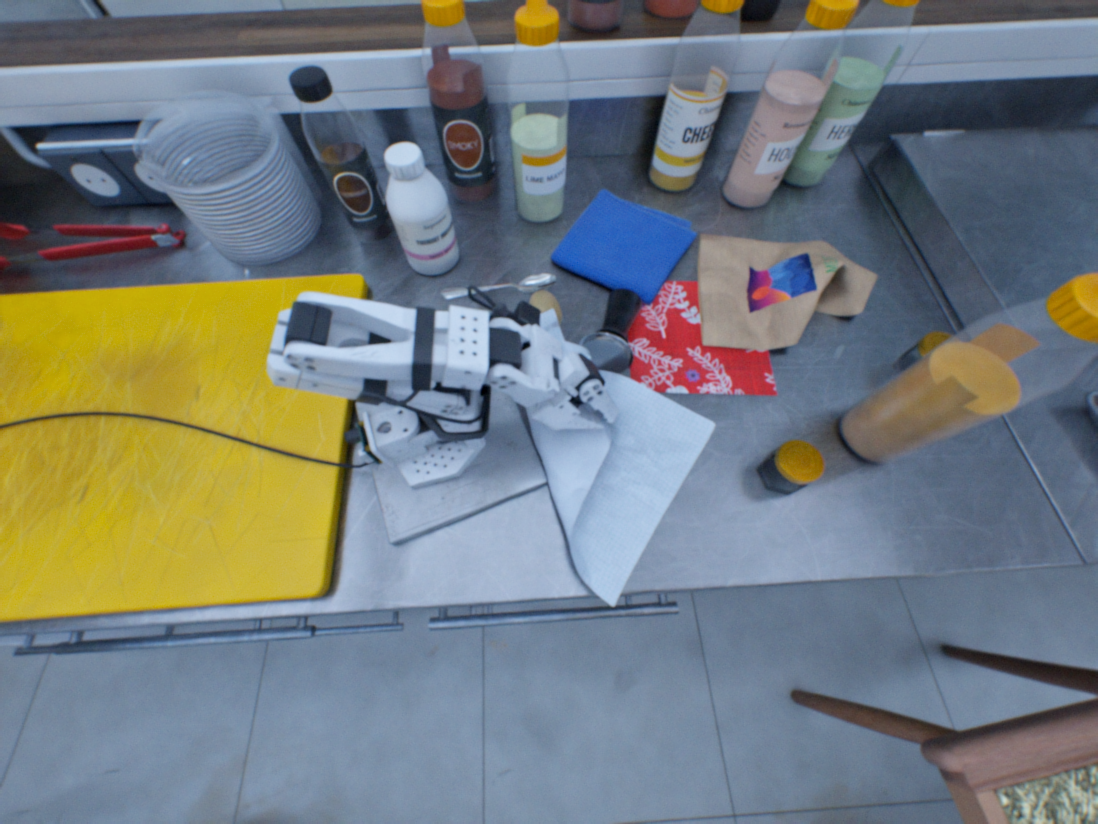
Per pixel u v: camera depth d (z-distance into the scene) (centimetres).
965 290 55.2
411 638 121.4
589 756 109.7
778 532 45.1
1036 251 54.4
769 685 115.7
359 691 116.2
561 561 44.1
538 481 46.4
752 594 125.3
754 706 113.8
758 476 47.7
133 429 48.8
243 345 53.4
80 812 106.1
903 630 120.9
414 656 119.5
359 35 57.4
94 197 65.2
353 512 46.5
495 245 62.8
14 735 112.9
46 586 41.8
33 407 50.1
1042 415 50.4
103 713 114.7
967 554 44.0
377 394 31.9
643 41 56.2
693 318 56.7
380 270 61.0
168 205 67.1
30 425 49.1
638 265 59.1
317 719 113.6
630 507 46.0
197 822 105.0
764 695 114.8
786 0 60.1
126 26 59.1
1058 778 64.6
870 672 116.7
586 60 57.2
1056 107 68.2
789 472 42.6
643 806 105.4
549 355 36.0
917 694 114.5
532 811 105.2
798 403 51.4
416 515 45.0
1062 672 85.4
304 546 43.1
